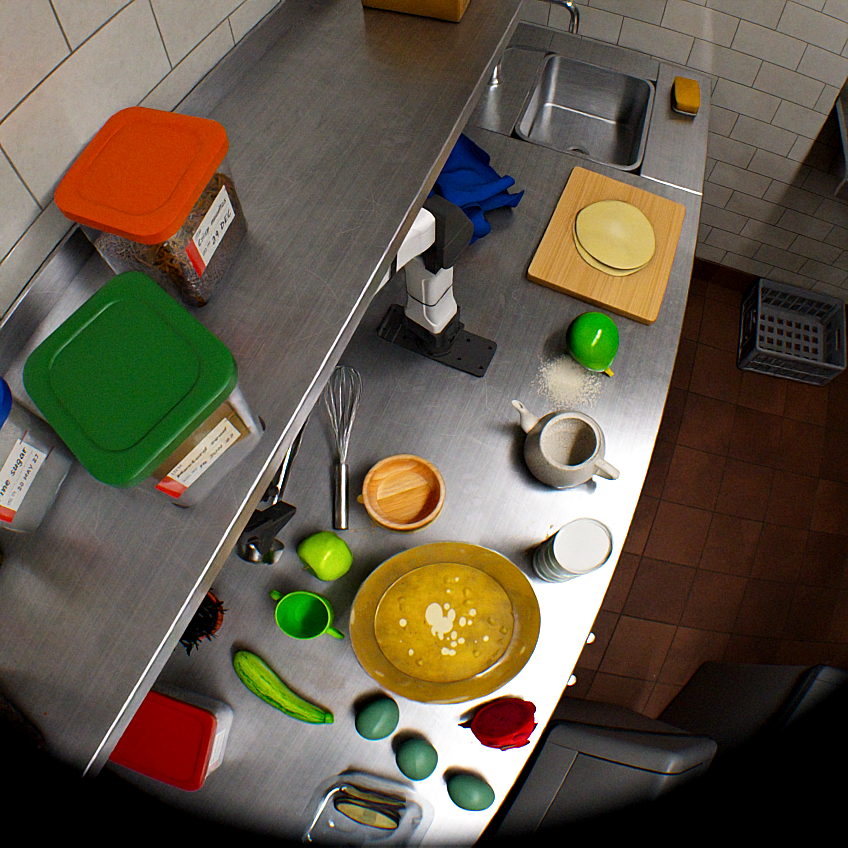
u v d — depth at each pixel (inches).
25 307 17.73
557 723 28.89
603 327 36.21
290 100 25.62
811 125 55.90
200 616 24.82
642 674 46.42
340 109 25.12
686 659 46.68
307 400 17.28
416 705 24.13
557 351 39.38
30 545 13.35
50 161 18.26
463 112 24.85
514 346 39.83
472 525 31.87
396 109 25.01
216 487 15.18
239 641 26.81
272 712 23.65
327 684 25.12
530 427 34.23
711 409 68.41
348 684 25.14
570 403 36.78
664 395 36.54
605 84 60.08
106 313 13.67
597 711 36.73
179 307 13.71
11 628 11.34
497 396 37.50
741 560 54.08
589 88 61.39
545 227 46.24
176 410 11.95
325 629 25.14
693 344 74.99
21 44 15.62
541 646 26.26
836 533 53.28
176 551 13.80
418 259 28.93
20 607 11.89
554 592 28.55
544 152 51.38
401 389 38.13
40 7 15.84
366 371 39.05
